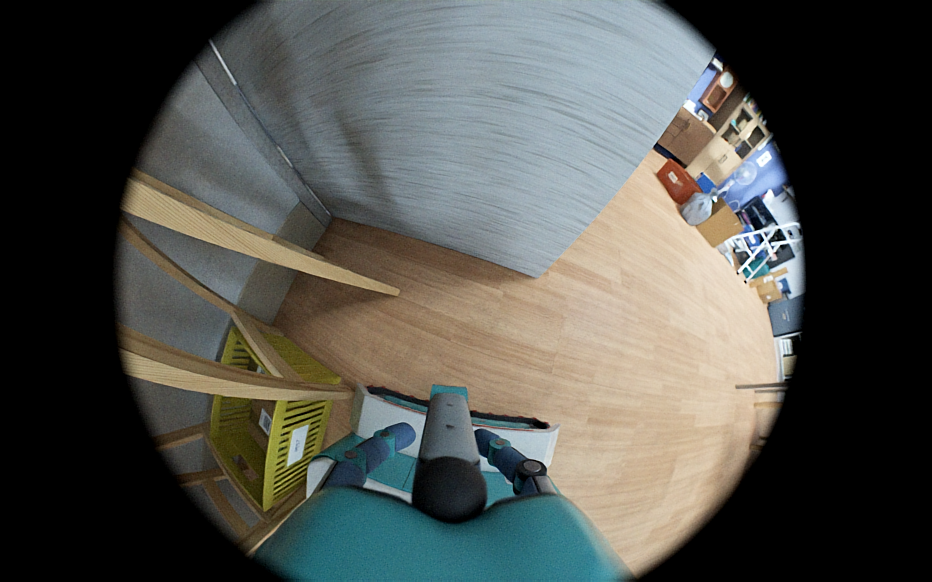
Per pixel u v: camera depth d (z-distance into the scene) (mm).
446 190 339
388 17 68
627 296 496
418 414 279
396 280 531
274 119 210
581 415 362
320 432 316
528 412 380
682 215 719
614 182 180
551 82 112
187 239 143
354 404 308
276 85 131
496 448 72
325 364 426
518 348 450
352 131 246
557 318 478
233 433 188
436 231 495
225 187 206
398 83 155
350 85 158
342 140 270
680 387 333
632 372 392
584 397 382
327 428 348
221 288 265
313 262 199
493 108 166
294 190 421
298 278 539
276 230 418
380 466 189
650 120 87
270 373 220
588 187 210
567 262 550
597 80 86
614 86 82
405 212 459
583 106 119
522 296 507
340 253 576
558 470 299
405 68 134
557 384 405
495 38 85
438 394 57
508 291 513
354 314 489
